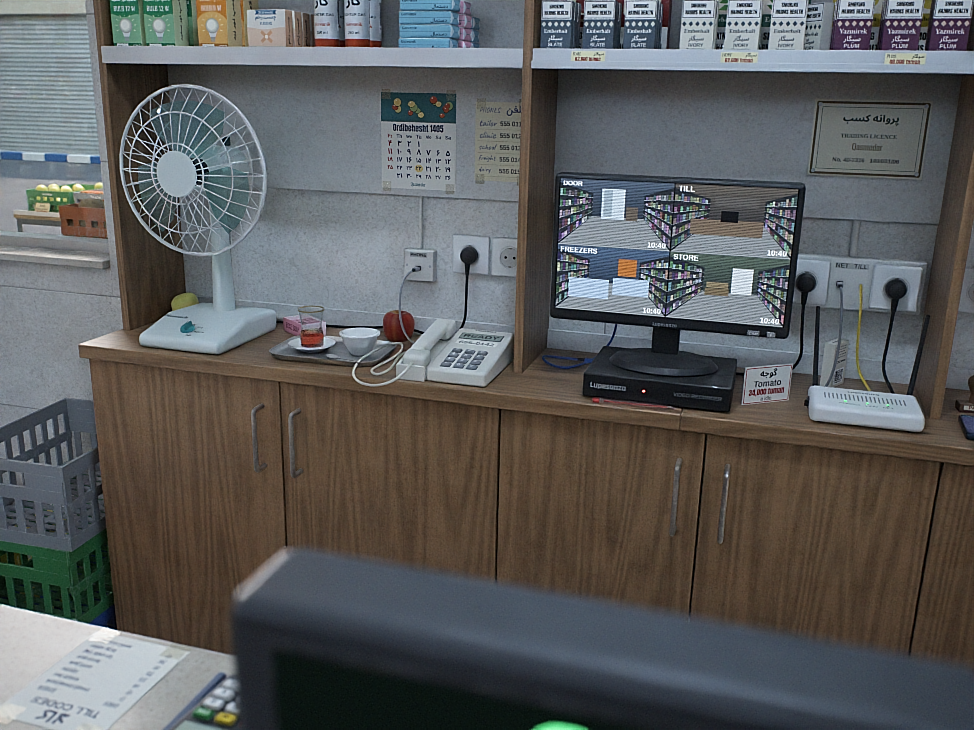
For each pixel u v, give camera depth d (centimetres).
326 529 191.2
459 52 169.0
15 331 246.4
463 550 182.6
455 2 170.7
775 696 19.7
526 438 172.1
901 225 174.5
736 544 165.1
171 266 220.0
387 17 192.5
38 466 200.0
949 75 164.6
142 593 211.4
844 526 158.4
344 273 212.5
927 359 168.2
